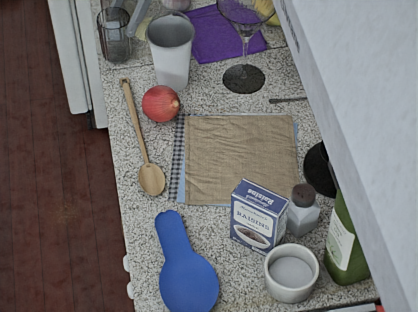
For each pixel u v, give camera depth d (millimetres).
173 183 1459
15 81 2882
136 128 1532
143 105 1519
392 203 505
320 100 604
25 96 2837
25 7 3131
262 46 1672
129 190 1451
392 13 547
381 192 515
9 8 3127
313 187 1448
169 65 1533
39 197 2564
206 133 1529
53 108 2802
